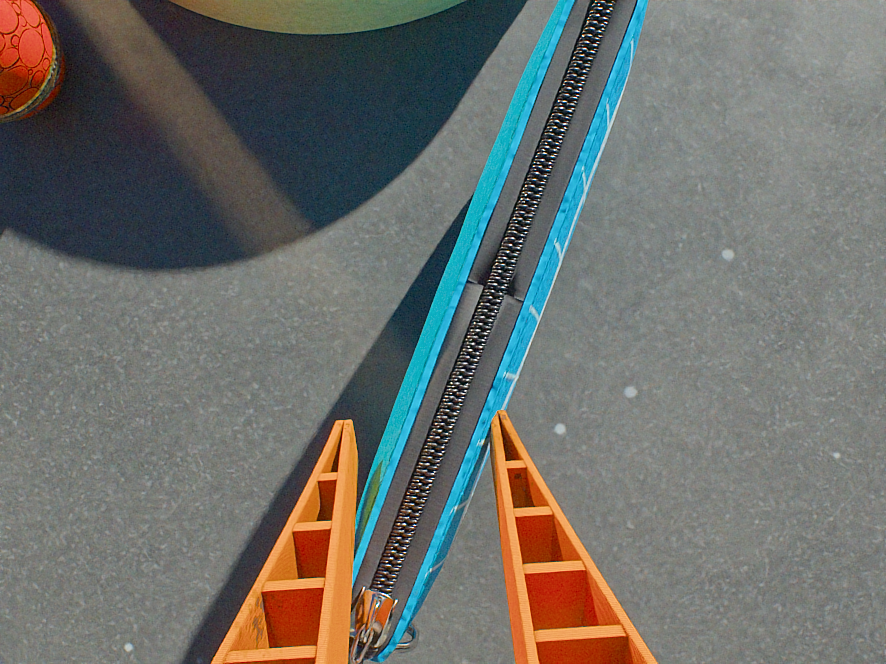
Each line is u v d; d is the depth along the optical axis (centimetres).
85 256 27.5
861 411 26.6
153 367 27.3
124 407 27.3
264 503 27.0
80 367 27.4
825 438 26.6
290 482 27.0
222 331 27.3
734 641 26.5
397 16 26.7
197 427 27.2
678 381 26.8
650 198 27.0
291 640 15.4
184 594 27.0
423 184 27.3
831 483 26.6
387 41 27.5
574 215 19.6
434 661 26.7
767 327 26.8
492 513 26.8
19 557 27.2
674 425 26.8
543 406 26.9
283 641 15.4
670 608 26.6
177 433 27.2
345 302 27.2
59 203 27.6
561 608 15.2
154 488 27.2
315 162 27.4
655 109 27.1
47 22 25.1
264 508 27.0
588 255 27.0
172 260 27.4
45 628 27.1
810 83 27.0
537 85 17.9
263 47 27.6
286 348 27.2
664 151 27.1
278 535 27.0
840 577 26.4
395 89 27.4
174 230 27.4
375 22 26.8
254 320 27.3
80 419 27.3
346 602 15.8
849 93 27.0
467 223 19.9
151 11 27.7
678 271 26.9
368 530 17.5
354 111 27.4
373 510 17.6
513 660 26.6
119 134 27.6
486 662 26.7
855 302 26.7
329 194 27.3
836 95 27.0
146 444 27.2
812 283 26.8
